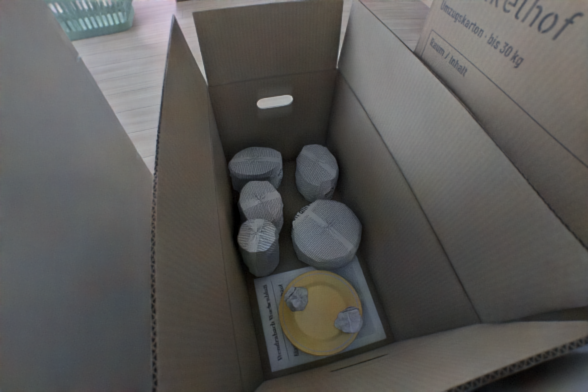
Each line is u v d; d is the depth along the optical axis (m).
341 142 0.720
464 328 0.327
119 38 1.414
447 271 0.376
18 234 0.201
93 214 0.316
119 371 0.294
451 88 0.357
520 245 0.259
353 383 0.238
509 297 0.278
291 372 0.554
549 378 0.189
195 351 0.210
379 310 0.631
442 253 0.383
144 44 1.364
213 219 0.373
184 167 0.319
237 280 0.481
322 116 0.762
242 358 0.326
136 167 0.486
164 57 1.278
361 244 0.712
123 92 1.116
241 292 0.504
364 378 0.244
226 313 0.309
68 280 0.247
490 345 0.218
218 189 0.476
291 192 0.822
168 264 0.216
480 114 0.320
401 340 0.560
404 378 0.207
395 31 1.478
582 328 0.190
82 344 0.246
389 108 0.461
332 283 0.637
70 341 0.232
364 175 0.614
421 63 0.364
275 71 0.609
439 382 0.173
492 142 0.277
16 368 0.179
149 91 1.116
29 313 0.197
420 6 1.735
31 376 0.189
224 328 0.287
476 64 0.308
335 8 0.529
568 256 0.217
